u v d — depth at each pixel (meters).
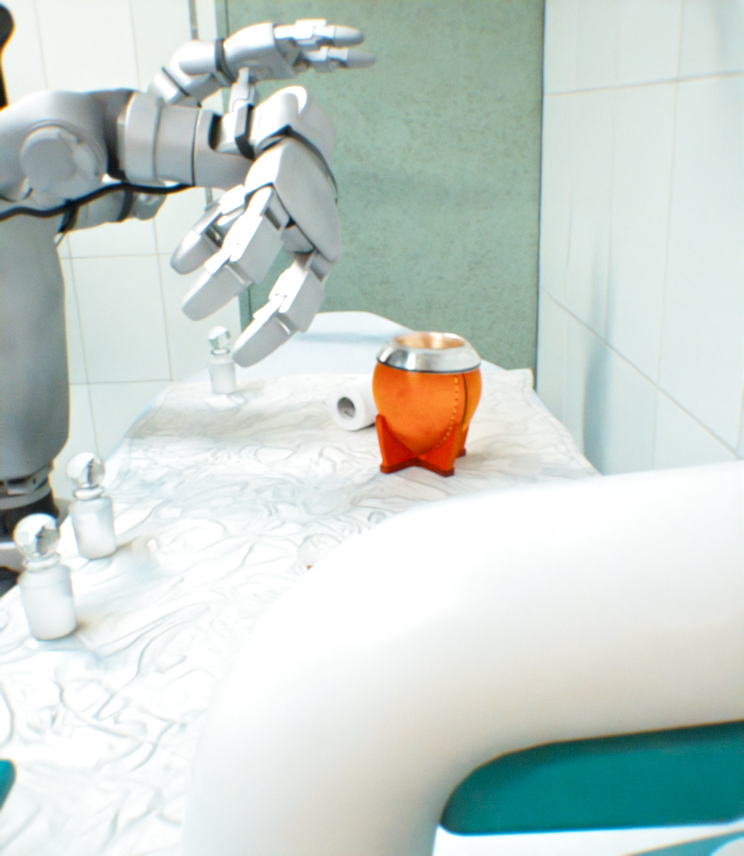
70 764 0.415
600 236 1.126
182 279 2.095
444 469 0.725
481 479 0.720
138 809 0.386
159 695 0.463
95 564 0.605
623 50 1.003
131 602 0.555
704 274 0.801
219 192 2.036
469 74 1.399
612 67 1.046
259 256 0.595
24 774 0.410
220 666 0.486
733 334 0.746
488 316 1.518
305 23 1.034
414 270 1.492
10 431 0.896
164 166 0.703
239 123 0.698
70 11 1.915
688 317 0.844
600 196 1.118
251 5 1.364
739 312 0.733
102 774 0.408
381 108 1.413
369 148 1.431
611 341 1.098
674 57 0.851
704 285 0.803
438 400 0.693
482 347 1.535
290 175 0.616
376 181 1.447
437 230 1.473
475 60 1.393
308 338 1.216
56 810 0.387
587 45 1.147
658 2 0.887
